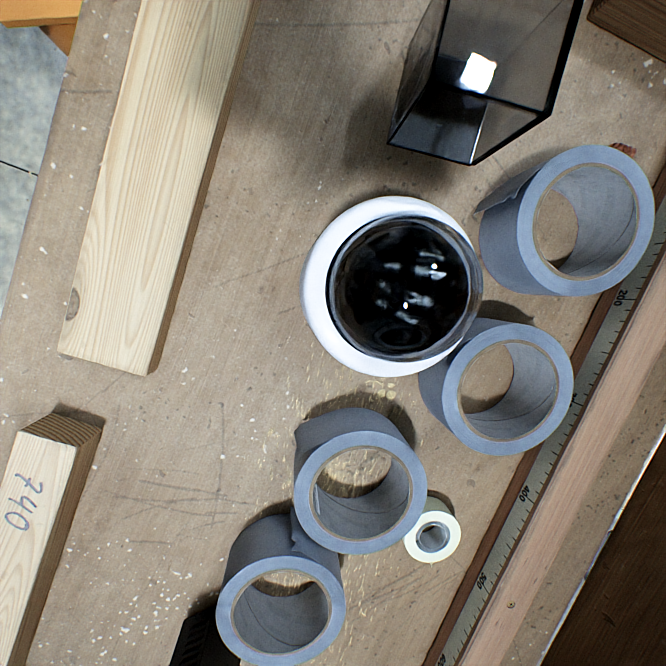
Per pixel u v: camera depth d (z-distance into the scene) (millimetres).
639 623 269
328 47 228
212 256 243
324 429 240
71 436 234
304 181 240
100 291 222
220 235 241
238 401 262
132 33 217
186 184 216
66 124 222
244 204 239
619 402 249
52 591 274
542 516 260
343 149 239
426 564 299
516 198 216
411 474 233
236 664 281
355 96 234
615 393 248
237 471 271
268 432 267
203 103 209
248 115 230
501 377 277
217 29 203
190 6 200
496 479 291
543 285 219
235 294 249
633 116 252
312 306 191
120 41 217
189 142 212
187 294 246
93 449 253
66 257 235
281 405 265
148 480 266
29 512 229
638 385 249
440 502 284
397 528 238
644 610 269
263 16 222
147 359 231
